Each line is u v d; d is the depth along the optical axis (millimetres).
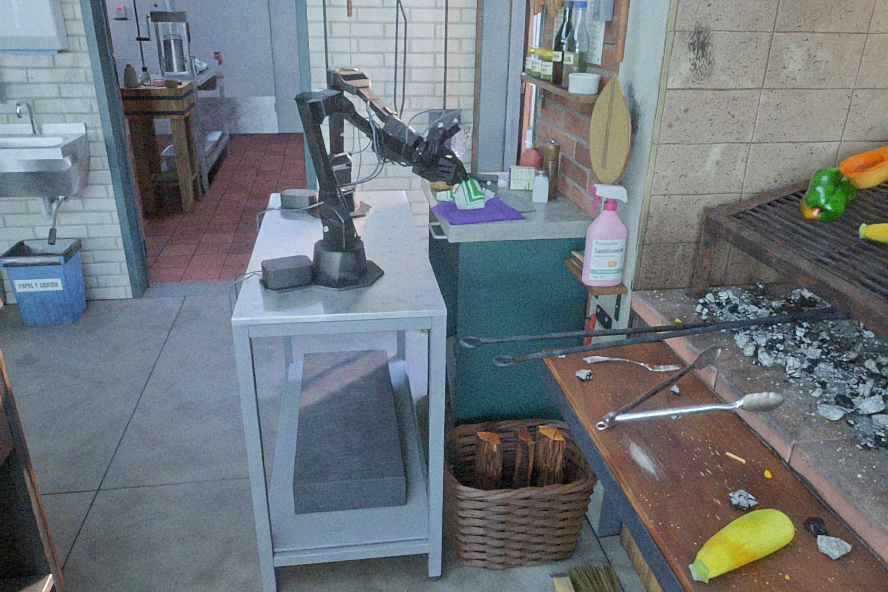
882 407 1167
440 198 2078
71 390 2737
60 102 3151
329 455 1968
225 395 2720
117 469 2286
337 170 2163
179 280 3815
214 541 1992
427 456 2377
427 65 3338
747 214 1601
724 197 1648
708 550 922
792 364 1311
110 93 3233
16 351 3029
